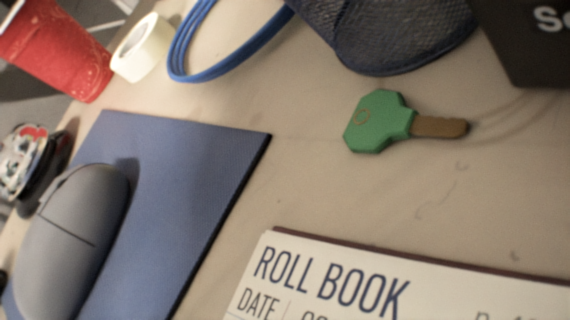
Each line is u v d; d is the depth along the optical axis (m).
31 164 0.351
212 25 0.313
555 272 0.101
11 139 0.353
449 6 0.149
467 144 0.138
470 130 0.140
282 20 0.238
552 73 0.114
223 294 0.173
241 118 0.227
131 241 0.230
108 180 0.246
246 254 0.176
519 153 0.124
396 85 0.171
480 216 0.123
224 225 0.193
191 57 0.307
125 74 0.348
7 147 0.349
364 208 0.152
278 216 0.176
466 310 0.102
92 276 0.232
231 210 0.195
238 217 0.190
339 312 0.125
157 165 0.252
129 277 0.215
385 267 0.124
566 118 0.119
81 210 0.231
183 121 0.258
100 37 0.996
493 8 0.105
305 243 0.149
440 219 0.131
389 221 0.143
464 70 0.153
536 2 0.095
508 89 0.137
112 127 0.330
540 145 0.121
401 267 0.120
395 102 0.160
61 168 0.362
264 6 0.277
